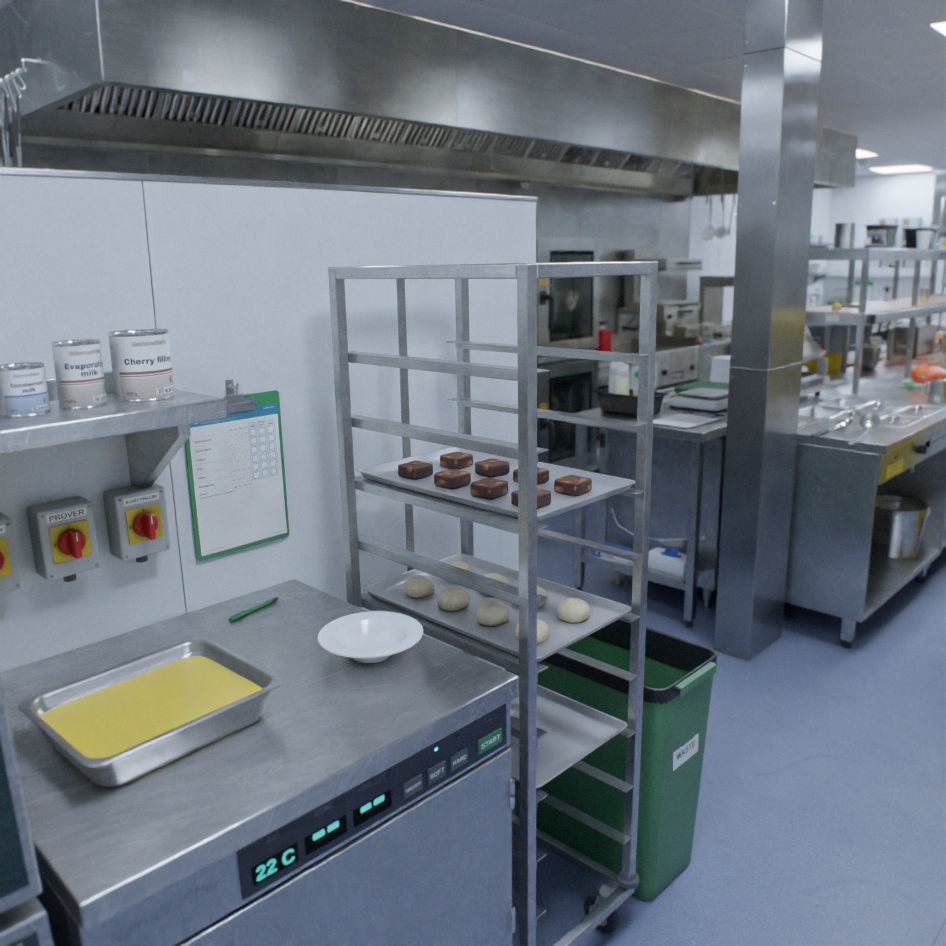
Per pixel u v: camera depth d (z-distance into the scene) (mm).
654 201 7570
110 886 957
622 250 7331
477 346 1976
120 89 3887
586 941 1991
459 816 1419
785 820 2412
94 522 1514
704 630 3690
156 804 1110
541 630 1657
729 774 2643
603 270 1503
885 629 3651
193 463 1694
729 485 3310
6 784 862
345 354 1766
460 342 1970
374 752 1230
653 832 2049
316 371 1887
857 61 4208
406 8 3282
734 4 3267
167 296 1609
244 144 4508
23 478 1469
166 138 4197
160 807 1104
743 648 3398
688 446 3761
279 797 1125
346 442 1805
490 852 1500
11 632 1492
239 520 1792
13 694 1404
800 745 2790
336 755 1222
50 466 1500
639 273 1586
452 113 3631
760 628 3427
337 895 1240
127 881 967
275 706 1362
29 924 903
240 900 1115
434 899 1406
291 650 1563
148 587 1674
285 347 1819
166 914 1034
